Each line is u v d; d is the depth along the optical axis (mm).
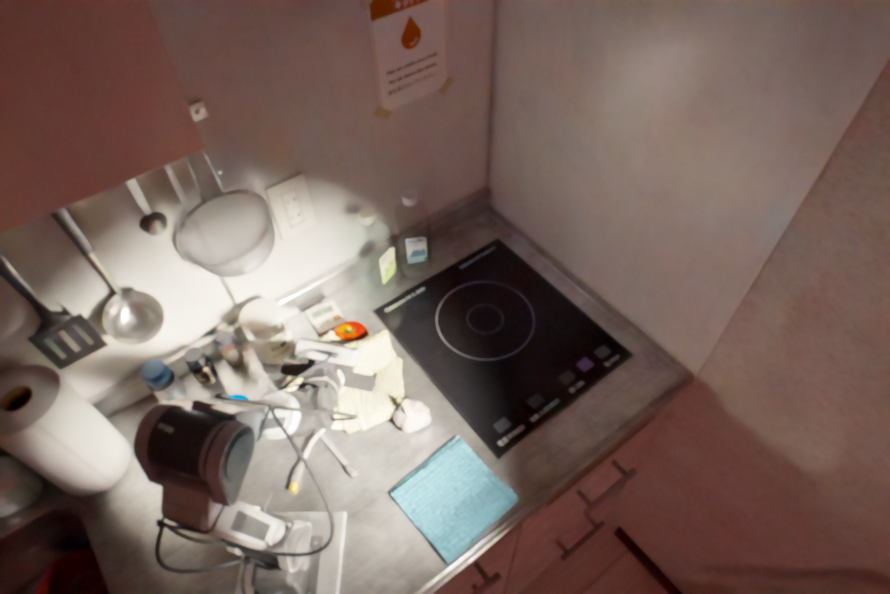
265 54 821
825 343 822
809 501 1003
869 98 627
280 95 875
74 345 930
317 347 879
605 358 1099
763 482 1076
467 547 892
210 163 844
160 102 430
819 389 870
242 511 632
